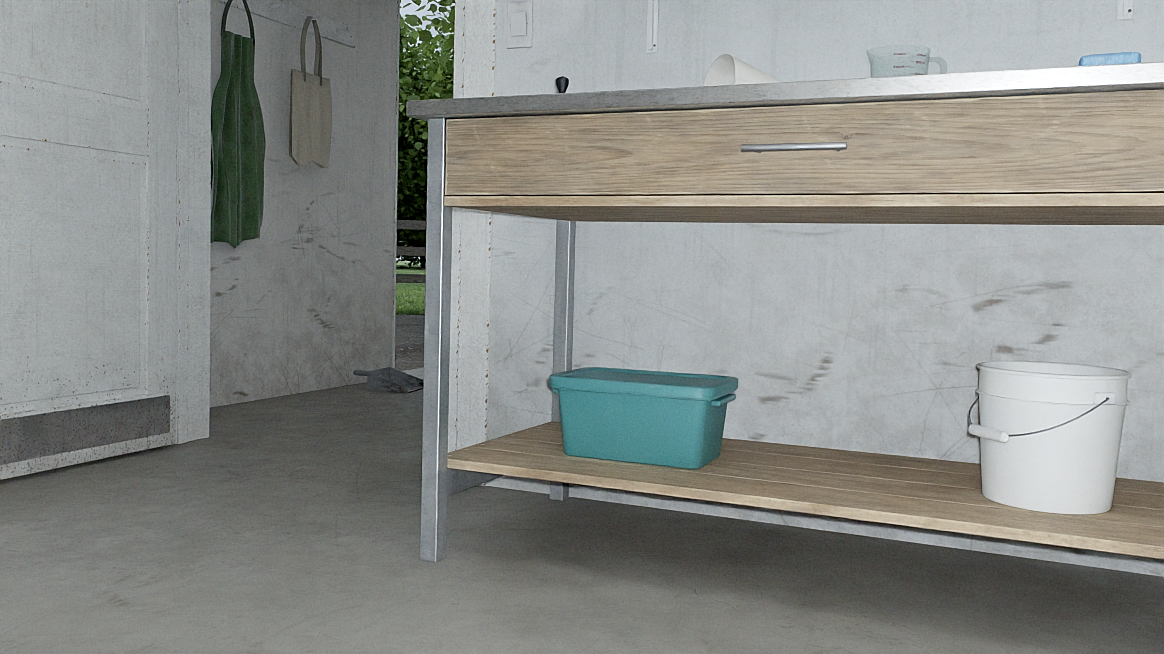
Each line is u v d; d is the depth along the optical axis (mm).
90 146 2744
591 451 2039
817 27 2263
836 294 2270
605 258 2496
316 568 1921
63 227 2683
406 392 4458
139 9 2891
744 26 2330
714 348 2391
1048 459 1680
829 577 1952
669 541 2172
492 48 2586
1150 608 1835
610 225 2487
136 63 2883
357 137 4652
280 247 4212
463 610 1711
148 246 2945
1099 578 2005
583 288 2524
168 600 1728
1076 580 1986
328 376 4542
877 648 1594
